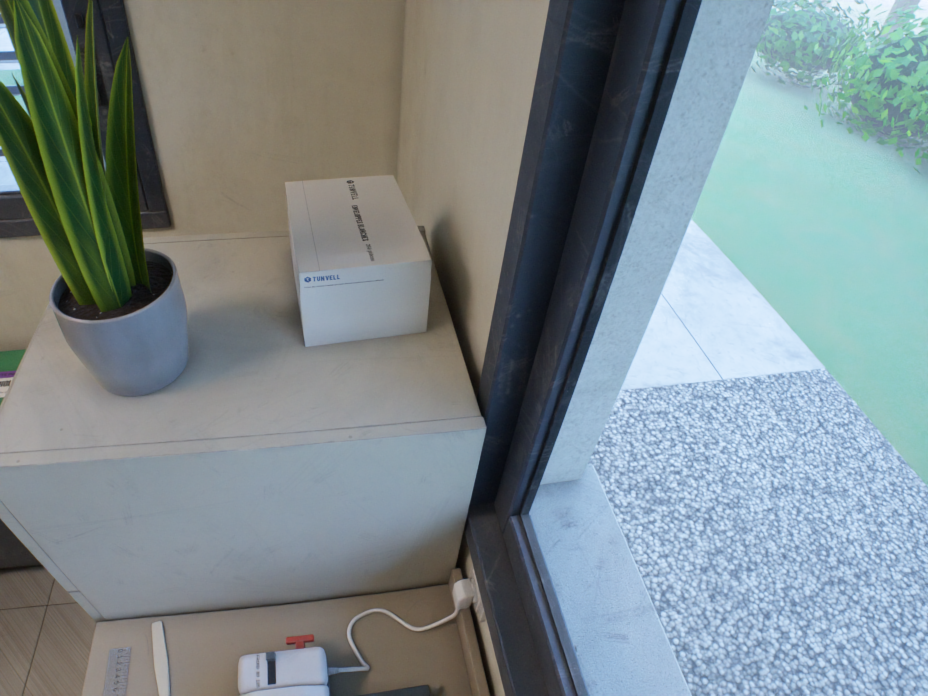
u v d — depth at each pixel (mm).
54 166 478
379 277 730
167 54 1169
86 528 691
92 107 529
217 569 820
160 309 621
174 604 877
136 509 682
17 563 1627
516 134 583
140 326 607
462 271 854
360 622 924
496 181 661
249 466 664
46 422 635
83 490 638
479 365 793
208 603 893
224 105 1273
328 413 693
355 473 712
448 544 893
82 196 512
